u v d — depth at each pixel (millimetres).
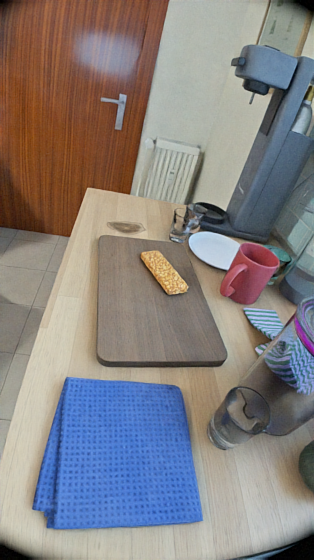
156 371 375
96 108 1586
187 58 1349
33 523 213
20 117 1585
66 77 1464
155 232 682
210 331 434
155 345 390
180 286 485
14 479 240
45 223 2073
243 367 411
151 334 404
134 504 237
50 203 1970
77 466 254
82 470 253
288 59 490
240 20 1225
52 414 300
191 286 515
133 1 1233
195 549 221
